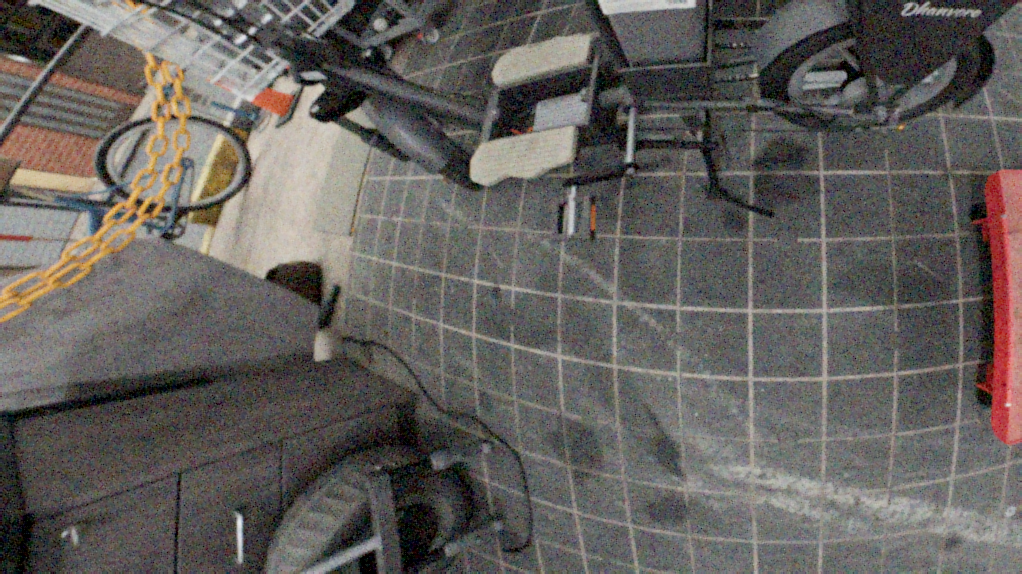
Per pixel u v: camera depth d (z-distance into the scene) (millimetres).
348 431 384
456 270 743
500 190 810
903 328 707
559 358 688
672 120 854
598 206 794
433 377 645
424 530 427
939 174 804
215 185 778
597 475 598
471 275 740
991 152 819
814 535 556
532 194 805
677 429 645
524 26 981
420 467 398
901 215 778
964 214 775
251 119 947
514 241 769
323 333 648
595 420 644
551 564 493
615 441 630
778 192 798
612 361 689
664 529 557
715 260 757
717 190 760
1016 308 542
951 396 655
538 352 690
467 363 667
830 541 550
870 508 576
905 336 701
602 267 752
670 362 692
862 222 776
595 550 522
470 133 866
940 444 620
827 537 553
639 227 779
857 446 629
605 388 669
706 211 788
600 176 536
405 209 796
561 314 718
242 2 137
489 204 799
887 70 432
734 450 631
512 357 682
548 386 664
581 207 794
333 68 280
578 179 540
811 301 729
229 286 357
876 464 613
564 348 694
